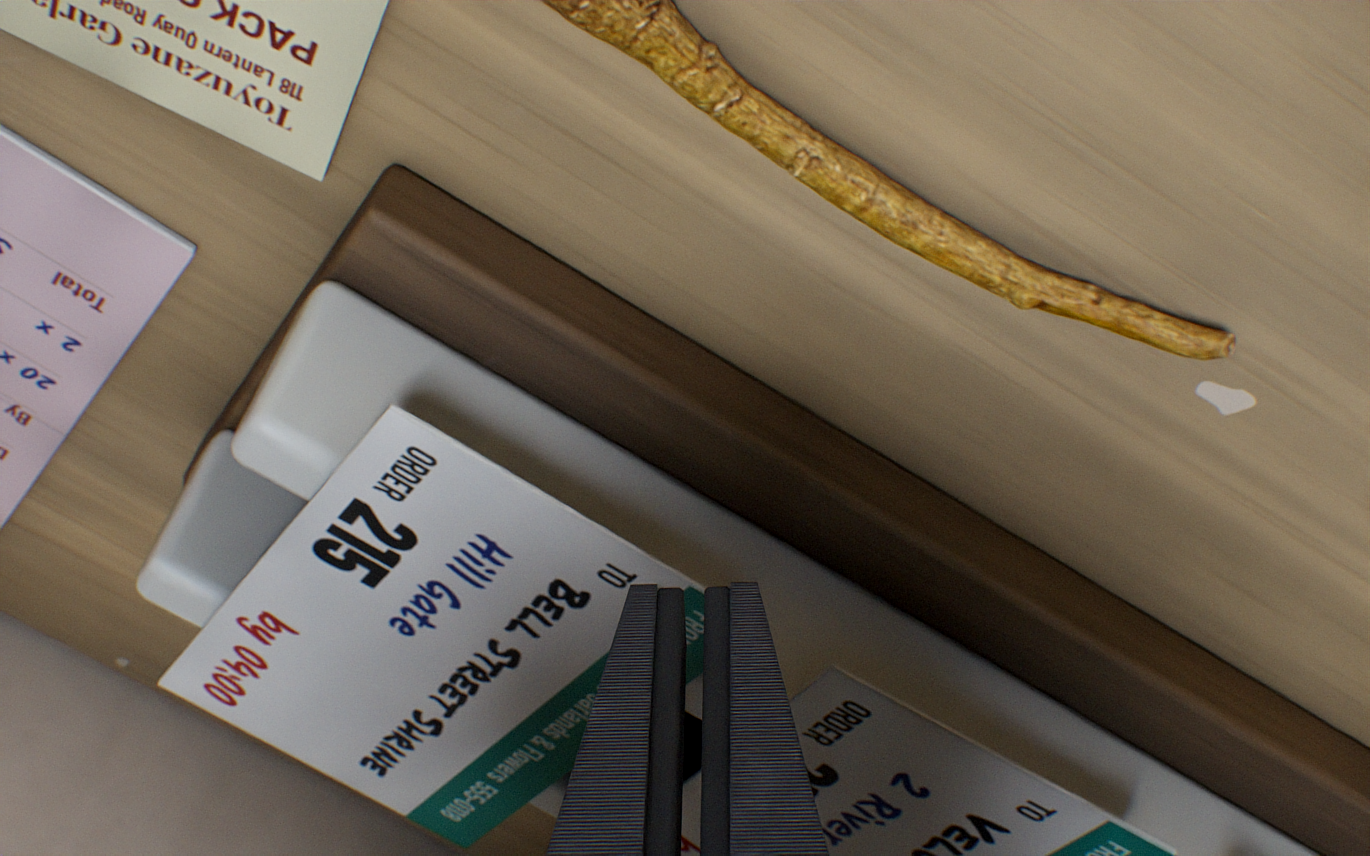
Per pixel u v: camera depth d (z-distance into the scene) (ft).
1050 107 0.845
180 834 1.387
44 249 1.074
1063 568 1.049
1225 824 1.085
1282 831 1.111
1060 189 0.875
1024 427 0.989
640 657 0.496
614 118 0.912
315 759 1.120
